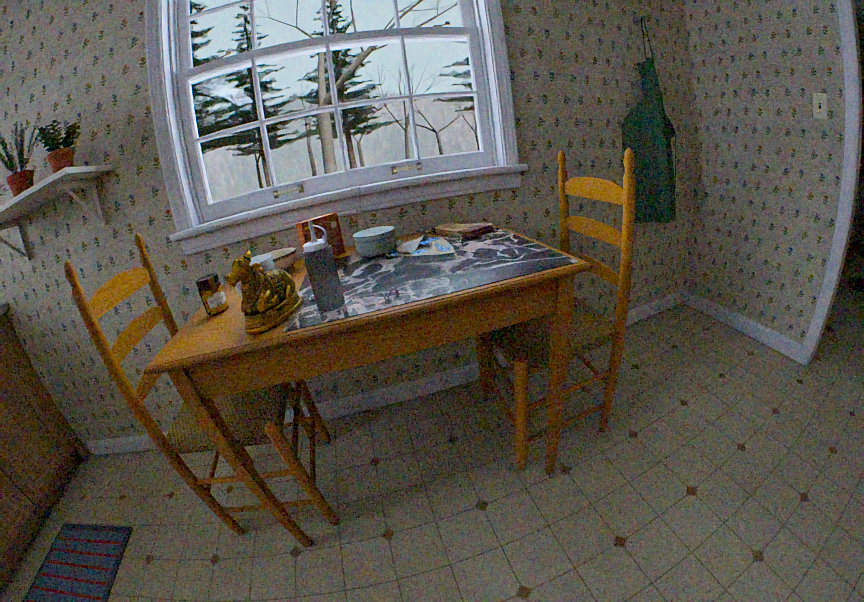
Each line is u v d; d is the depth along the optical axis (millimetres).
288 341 496
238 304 669
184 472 622
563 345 728
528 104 1120
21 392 631
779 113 925
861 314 1164
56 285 729
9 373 587
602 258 1477
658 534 651
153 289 741
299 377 563
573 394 1274
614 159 1316
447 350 1375
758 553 472
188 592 521
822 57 620
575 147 1239
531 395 1313
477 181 1154
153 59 648
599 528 723
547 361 823
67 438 827
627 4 1067
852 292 1405
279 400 771
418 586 639
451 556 719
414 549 746
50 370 784
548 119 1163
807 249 970
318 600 588
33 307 694
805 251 982
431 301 562
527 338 930
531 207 1270
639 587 531
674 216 1376
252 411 729
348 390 1295
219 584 576
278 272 574
